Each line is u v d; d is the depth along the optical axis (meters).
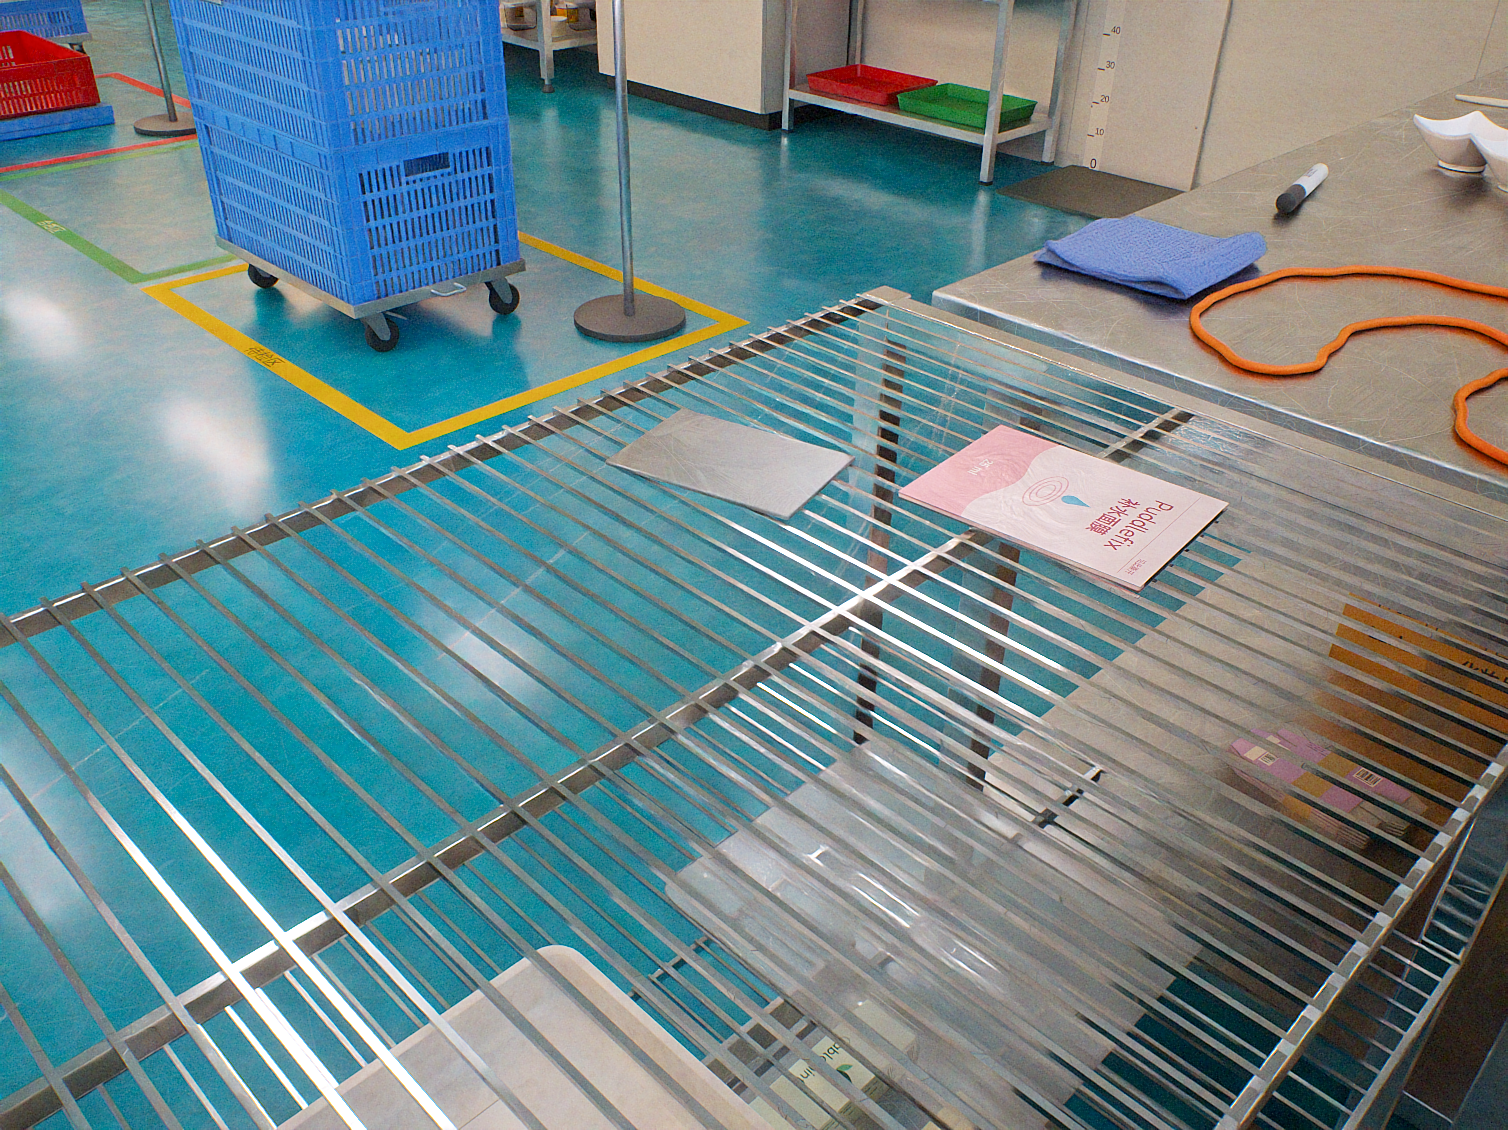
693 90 4.587
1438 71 3.299
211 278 3.148
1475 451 0.828
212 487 2.271
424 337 2.860
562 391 2.634
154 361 2.725
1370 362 0.948
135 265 3.217
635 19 4.661
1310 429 0.870
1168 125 3.842
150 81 4.934
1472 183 1.357
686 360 2.778
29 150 4.087
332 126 2.466
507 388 2.642
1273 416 0.886
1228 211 1.258
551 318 2.968
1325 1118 1.255
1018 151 4.253
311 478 2.305
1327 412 0.874
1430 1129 1.071
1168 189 3.900
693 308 3.036
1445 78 3.294
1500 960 1.197
